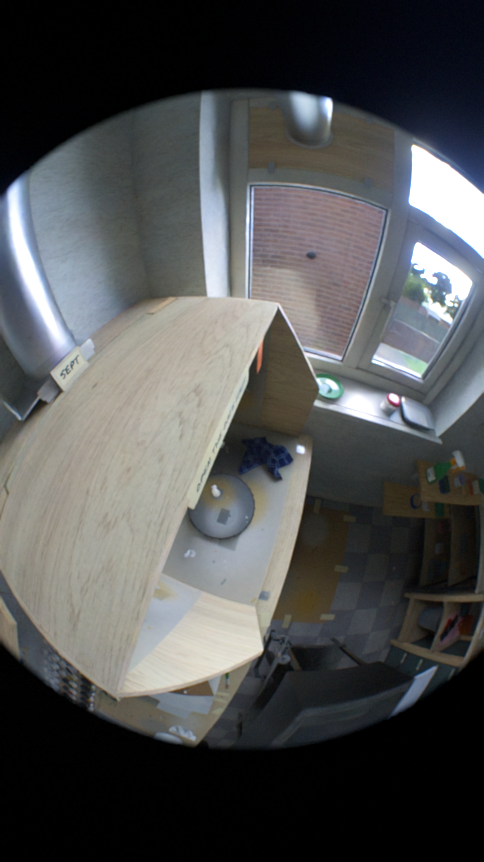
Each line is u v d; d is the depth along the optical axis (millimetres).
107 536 95
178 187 173
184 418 158
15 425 147
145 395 175
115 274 293
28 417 157
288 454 616
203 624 192
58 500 103
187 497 121
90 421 155
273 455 614
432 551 774
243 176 206
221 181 205
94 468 126
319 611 801
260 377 493
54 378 163
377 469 821
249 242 403
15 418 165
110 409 164
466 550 480
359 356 581
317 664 400
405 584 778
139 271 357
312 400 500
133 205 198
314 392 475
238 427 687
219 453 625
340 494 1234
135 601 70
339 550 1086
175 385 183
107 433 147
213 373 193
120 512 107
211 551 439
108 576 77
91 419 156
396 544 1032
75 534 89
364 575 929
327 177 157
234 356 211
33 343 123
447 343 379
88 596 61
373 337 512
